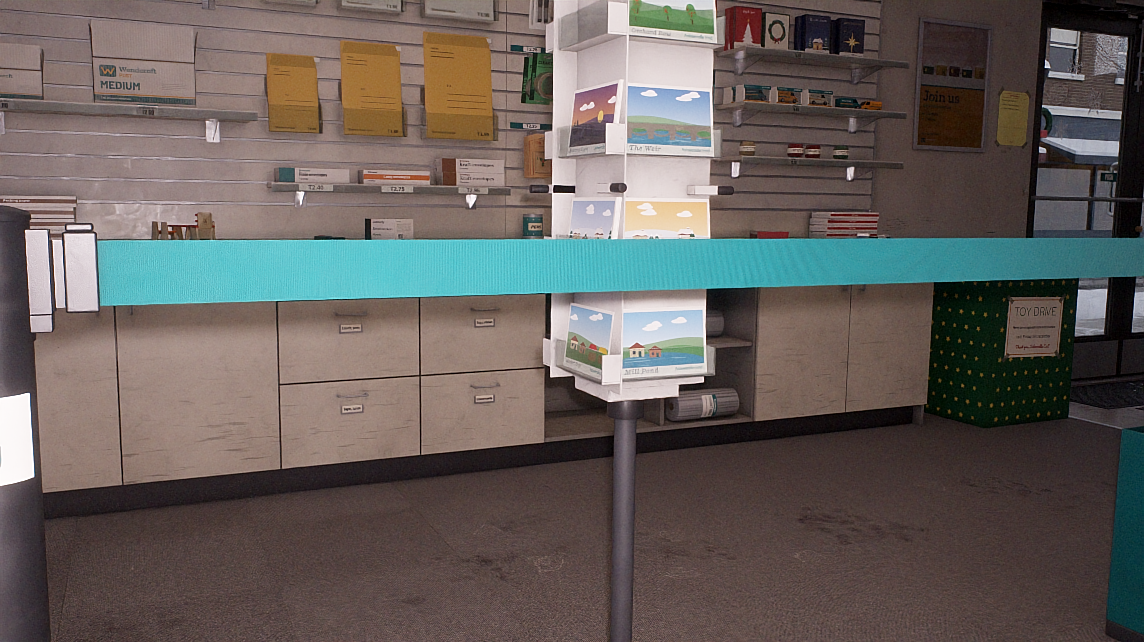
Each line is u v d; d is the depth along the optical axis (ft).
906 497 10.811
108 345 9.564
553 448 12.051
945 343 14.922
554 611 7.655
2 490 2.115
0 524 2.119
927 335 14.202
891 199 15.488
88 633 7.165
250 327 10.118
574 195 4.915
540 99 12.247
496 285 2.651
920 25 15.283
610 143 4.365
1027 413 14.656
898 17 15.118
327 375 10.520
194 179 11.007
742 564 8.715
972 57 15.865
